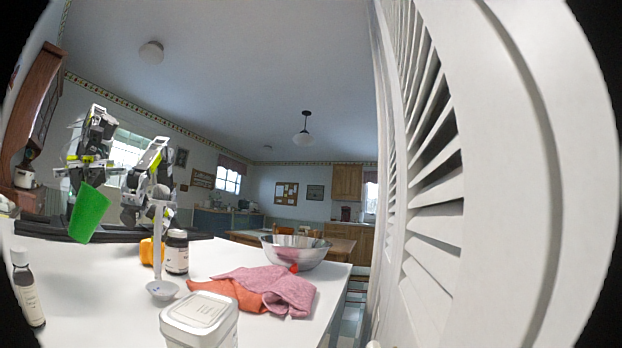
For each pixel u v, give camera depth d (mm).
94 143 250
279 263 596
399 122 331
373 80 1620
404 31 196
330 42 1232
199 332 105
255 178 5281
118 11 575
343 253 1570
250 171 5276
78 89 1074
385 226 588
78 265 201
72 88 976
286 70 1621
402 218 282
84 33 546
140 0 589
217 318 134
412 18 152
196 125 2989
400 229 291
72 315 80
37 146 507
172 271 390
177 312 122
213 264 565
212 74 1654
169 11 794
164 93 1910
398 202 340
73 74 919
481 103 58
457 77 78
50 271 108
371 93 1836
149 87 1722
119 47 946
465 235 75
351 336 1256
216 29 1079
